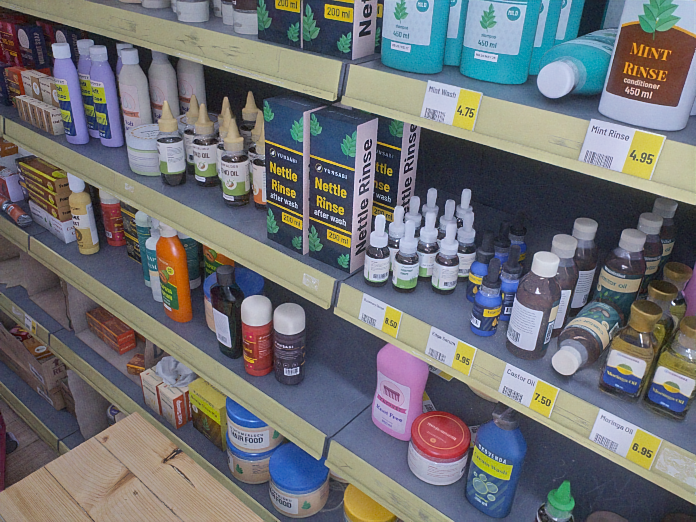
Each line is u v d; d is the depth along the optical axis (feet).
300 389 3.694
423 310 2.724
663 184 1.751
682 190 1.723
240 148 3.365
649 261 2.652
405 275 2.775
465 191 3.009
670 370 2.118
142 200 3.725
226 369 3.802
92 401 5.992
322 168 2.801
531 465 3.264
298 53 2.508
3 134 4.662
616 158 1.823
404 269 2.761
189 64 4.218
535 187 3.435
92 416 6.070
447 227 2.706
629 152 1.798
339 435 3.393
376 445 3.342
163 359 4.801
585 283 2.629
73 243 5.072
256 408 3.682
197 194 3.656
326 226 2.929
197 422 4.642
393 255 2.889
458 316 2.695
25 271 5.978
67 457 3.325
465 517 2.976
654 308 2.125
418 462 3.110
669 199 2.798
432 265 2.877
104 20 3.289
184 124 4.019
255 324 3.573
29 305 5.985
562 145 1.920
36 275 6.077
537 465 3.266
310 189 2.898
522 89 2.192
